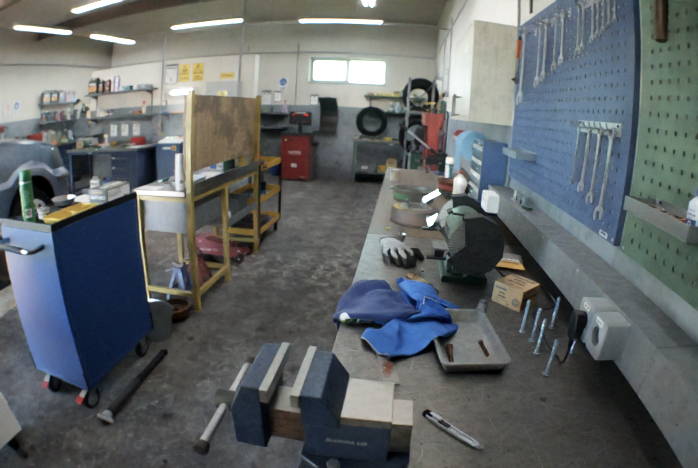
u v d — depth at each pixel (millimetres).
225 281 3314
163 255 3741
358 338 929
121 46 8267
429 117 3865
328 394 522
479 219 1121
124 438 1484
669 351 536
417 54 7902
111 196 1746
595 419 636
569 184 1248
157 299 2859
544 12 1430
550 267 1136
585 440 585
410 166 4851
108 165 6002
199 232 4527
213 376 2078
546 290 1229
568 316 1065
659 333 599
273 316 2821
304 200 6413
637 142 839
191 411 1772
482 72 1989
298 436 559
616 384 738
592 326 721
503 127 2279
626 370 636
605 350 671
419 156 4808
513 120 1986
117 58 8363
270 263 3782
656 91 705
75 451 1297
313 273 3629
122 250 1846
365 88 8201
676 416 446
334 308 3019
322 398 502
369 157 8599
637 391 580
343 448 535
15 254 1360
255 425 524
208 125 2737
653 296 737
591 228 1065
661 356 530
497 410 688
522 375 797
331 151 8633
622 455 530
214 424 522
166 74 5499
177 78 5510
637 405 657
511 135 2024
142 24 7086
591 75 1052
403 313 958
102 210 1652
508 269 1416
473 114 2057
